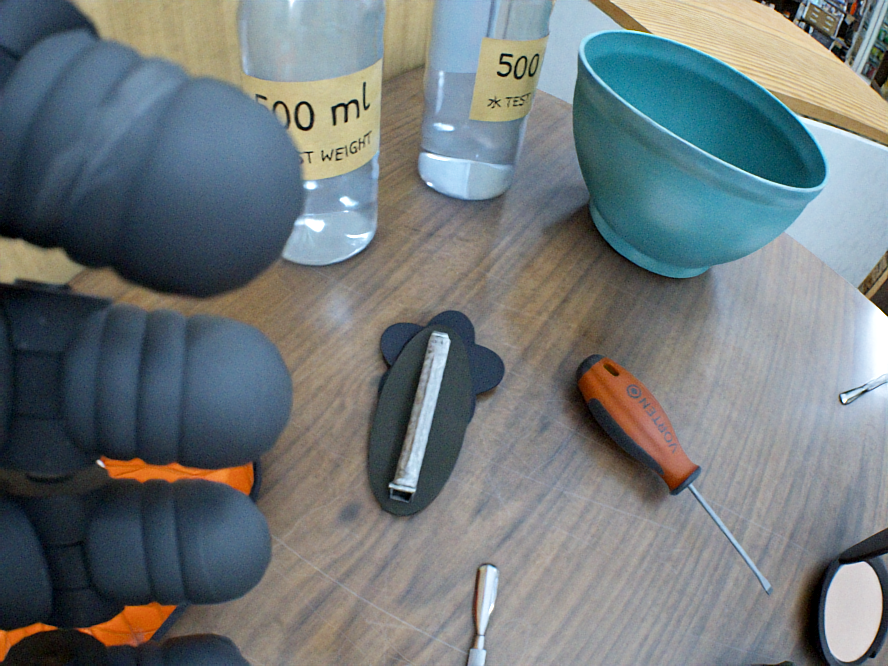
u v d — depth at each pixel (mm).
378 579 182
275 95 184
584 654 166
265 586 175
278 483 201
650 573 187
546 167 342
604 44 268
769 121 262
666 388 243
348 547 189
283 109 189
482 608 174
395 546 191
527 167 340
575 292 275
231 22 251
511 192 321
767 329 274
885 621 147
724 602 177
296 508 196
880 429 234
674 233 235
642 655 165
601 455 220
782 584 180
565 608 178
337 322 251
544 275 281
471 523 198
